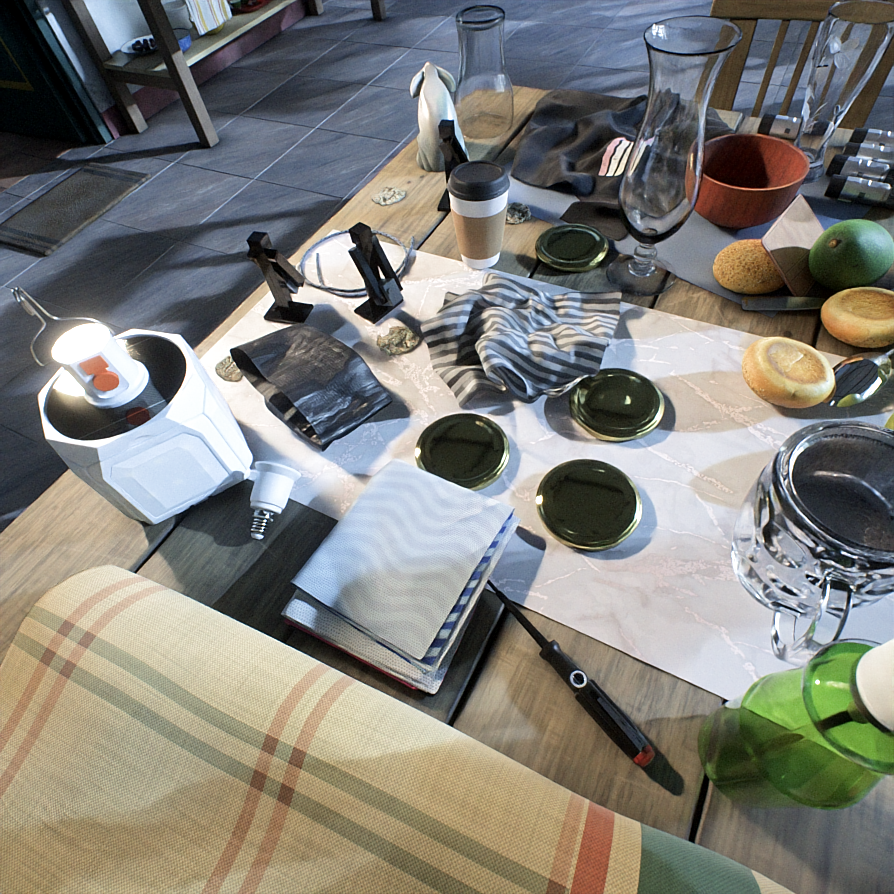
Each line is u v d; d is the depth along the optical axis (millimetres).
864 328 517
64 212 2329
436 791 306
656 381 546
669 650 400
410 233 727
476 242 632
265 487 478
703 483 476
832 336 560
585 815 306
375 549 447
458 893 285
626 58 2719
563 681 396
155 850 323
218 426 464
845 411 505
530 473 498
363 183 2269
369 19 3332
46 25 2326
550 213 724
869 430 344
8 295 2037
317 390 524
